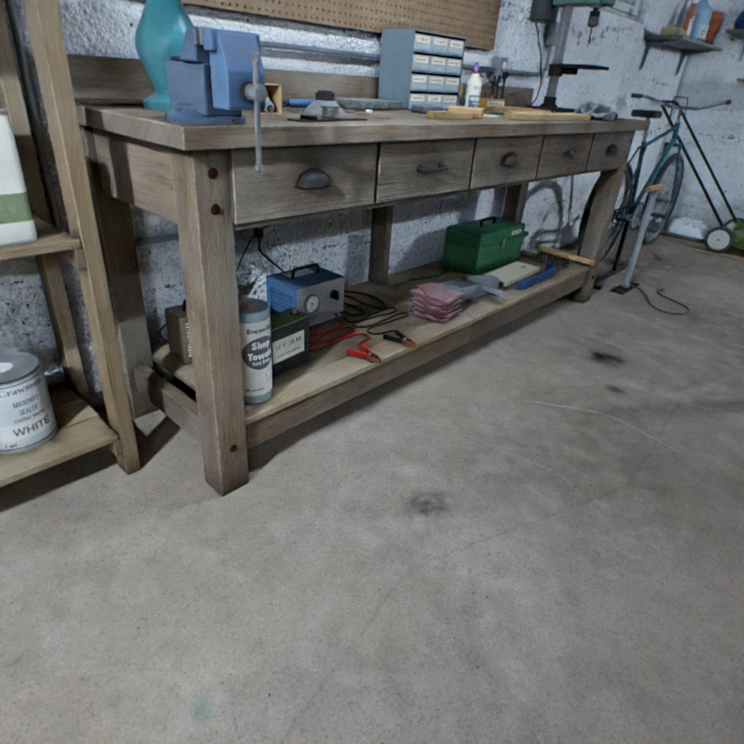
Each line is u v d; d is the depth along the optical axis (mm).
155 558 1231
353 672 1025
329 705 968
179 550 1255
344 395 1675
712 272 3586
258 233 1838
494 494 1497
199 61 935
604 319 2714
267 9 1617
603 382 2120
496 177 1783
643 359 2329
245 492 1441
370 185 1368
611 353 2362
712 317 2837
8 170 1048
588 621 1156
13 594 1126
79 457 1524
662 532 1408
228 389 1294
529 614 1162
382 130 1288
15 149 1049
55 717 922
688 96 4426
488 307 2204
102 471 1478
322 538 1315
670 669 1071
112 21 1366
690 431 1846
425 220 2616
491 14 2364
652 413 1935
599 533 1390
